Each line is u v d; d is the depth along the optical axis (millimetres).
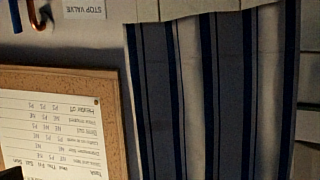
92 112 864
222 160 551
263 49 483
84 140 896
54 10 828
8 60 910
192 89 522
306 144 114
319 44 676
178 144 567
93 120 870
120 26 793
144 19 761
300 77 704
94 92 846
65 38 842
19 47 888
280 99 487
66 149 922
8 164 998
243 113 523
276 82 481
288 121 494
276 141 505
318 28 668
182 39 509
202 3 715
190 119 544
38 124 924
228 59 502
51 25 836
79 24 821
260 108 511
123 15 783
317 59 684
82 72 834
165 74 542
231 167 553
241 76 506
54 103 889
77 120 884
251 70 501
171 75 538
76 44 838
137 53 530
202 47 495
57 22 836
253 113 519
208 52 498
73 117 885
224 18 485
